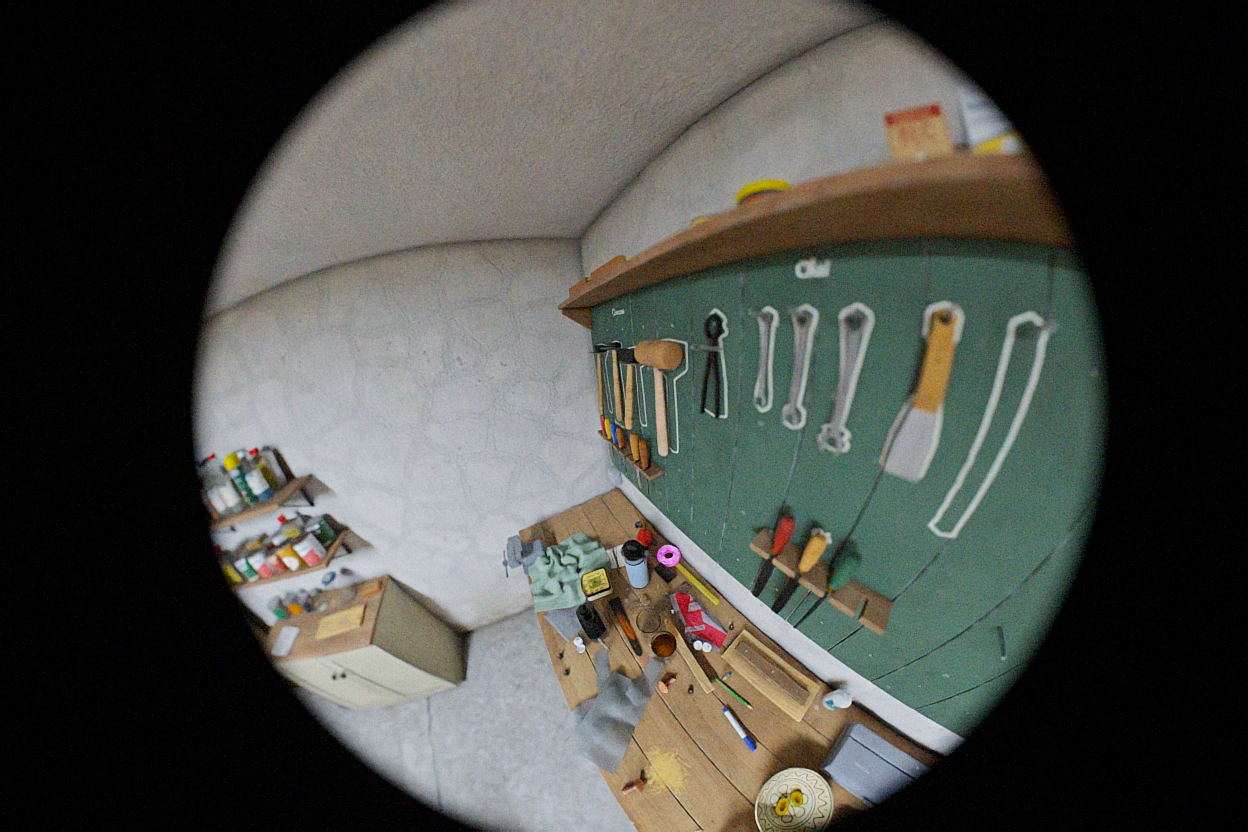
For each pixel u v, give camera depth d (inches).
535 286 34.24
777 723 10.64
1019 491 3.03
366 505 23.43
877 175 3.15
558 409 42.91
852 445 10.00
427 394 28.34
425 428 29.06
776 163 9.12
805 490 13.01
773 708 12.24
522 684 29.76
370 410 22.82
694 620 23.97
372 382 22.36
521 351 36.13
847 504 10.62
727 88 7.81
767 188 7.73
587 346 43.14
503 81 5.53
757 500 16.84
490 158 11.94
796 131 7.25
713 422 19.09
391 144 5.92
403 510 28.02
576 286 27.73
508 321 33.46
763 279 11.88
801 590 14.21
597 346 34.06
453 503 33.95
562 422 44.00
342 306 16.88
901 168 2.58
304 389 15.04
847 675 11.05
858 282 7.80
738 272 13.09
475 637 37.98
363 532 23.06
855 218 5.31
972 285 3.88
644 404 28.44
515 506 41.75
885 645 7.79
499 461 38.13
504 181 15.66
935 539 6.28
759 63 5.41
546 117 9.47
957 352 5.07
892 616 7.79
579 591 28.35
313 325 14.45
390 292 21.17
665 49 5.18
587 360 43.90
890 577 8.26
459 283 27.11
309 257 9.73
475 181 14.13
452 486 33.35
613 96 8.63
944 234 4.01
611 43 4.62
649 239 21.01
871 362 8.38
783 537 12.80
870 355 8.34
